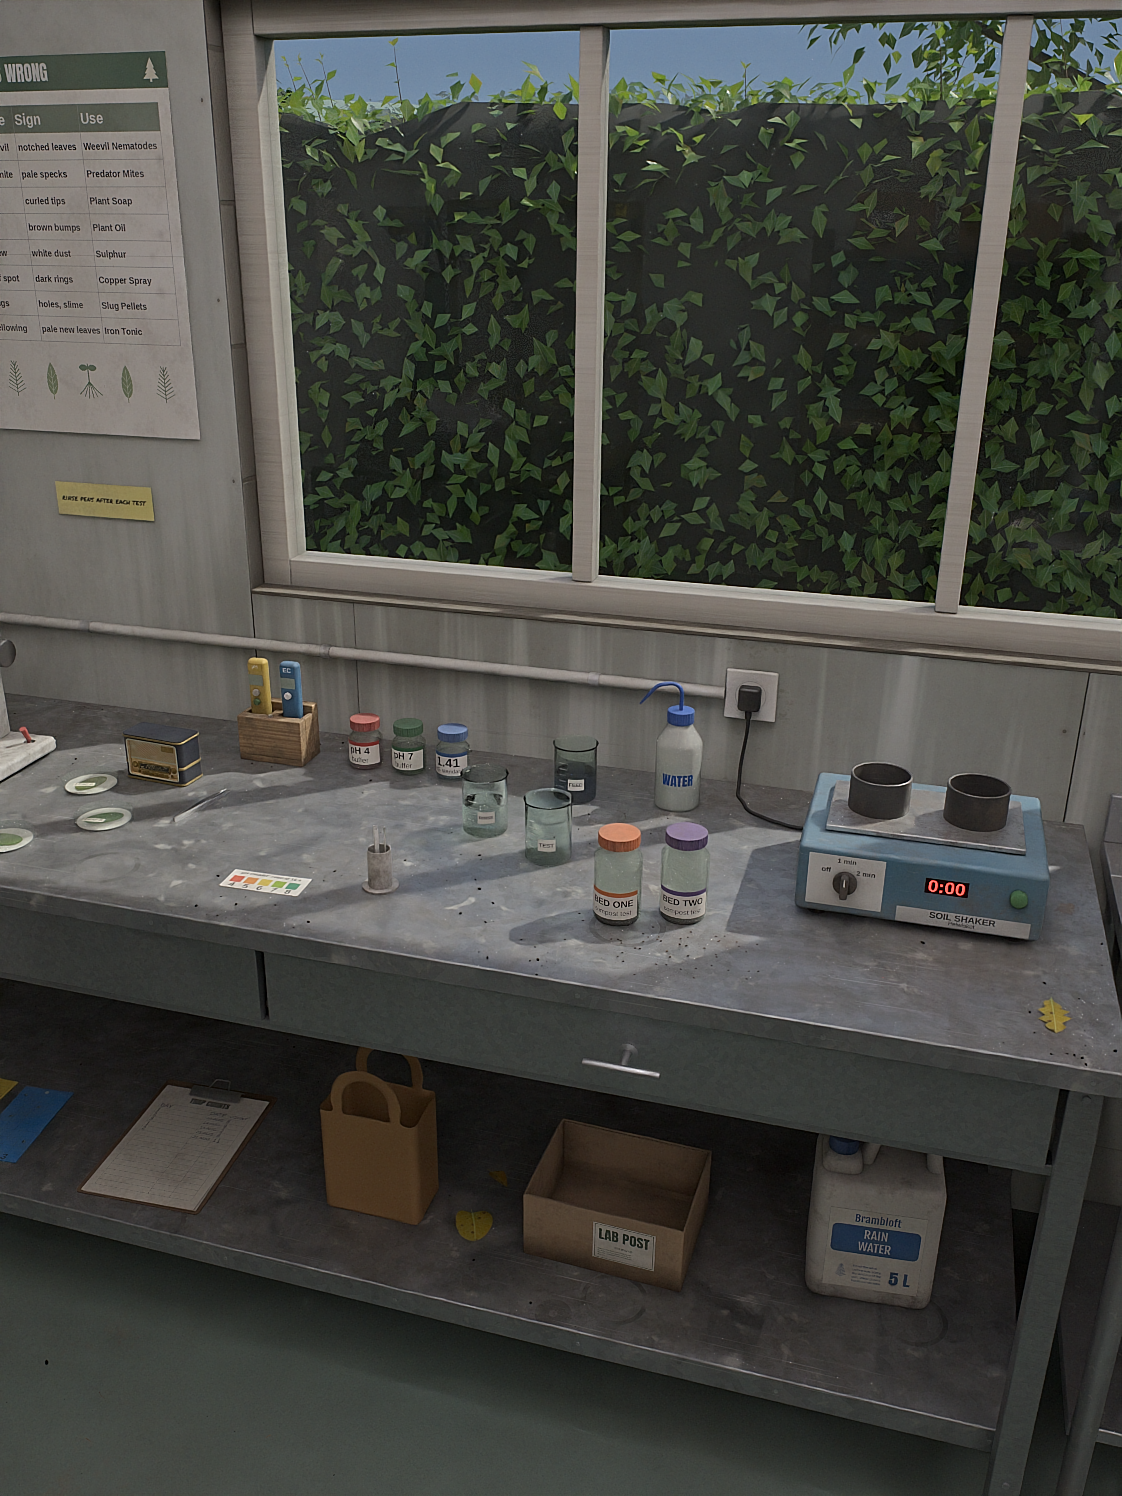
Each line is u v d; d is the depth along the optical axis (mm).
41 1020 2655
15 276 2215
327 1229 2115
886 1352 1893
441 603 2244
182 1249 2107
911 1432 1813
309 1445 2011
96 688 2496
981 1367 1869
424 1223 2130
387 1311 2262
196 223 2097
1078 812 2041
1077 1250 2139
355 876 1857
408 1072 2507
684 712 2026
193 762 2152
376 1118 2192
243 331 2191
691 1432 2040
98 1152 2282
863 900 1725
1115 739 1983
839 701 2086
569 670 2201
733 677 2104
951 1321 1948
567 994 1612
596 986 1598
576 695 2214
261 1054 2556
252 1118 2367
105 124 2071
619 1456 1999
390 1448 2008
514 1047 1689
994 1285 2015
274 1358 2165
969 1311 1966
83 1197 2177
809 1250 1975
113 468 2307
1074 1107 1493
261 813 2049
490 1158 2280
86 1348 2179
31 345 2255
